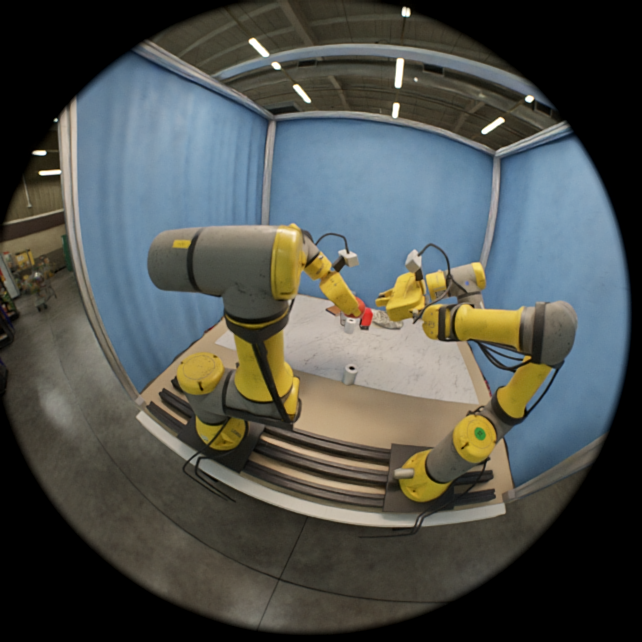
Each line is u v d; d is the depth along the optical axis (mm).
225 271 175
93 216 238
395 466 352
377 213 861
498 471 280
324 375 650
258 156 784
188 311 672
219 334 790
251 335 201
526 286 442
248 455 366
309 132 740
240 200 795
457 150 567
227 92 377
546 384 269
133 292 420
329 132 718
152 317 507
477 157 535
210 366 321
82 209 200
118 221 312
